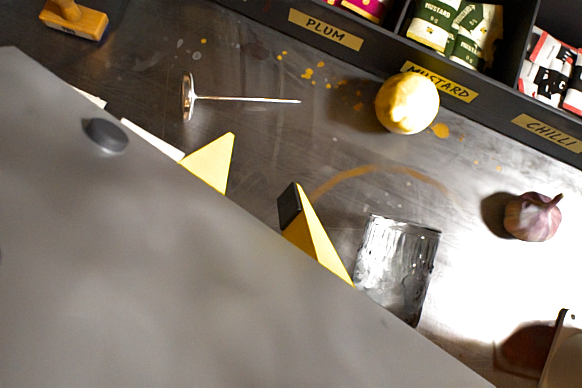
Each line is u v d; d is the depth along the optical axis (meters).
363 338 0.067
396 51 0.428
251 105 0.447
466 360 0.403
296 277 0.067
